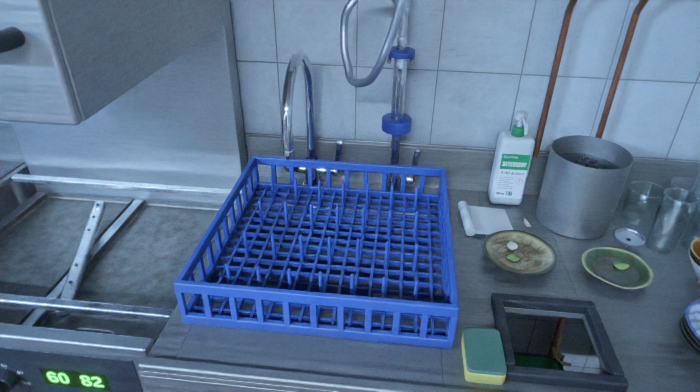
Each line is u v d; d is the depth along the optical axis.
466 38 1.163
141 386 0.934
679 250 1.137
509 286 1.025
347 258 1.077
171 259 1.227
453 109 1.258
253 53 1.239
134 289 1.134
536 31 1.138
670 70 1.150
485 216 1.233
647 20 1.100
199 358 0.858
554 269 1.074
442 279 1.021
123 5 0.728
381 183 1.372
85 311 0.960
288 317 0.885
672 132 1.227
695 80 1.156
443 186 1.171
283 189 1.325
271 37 1.213
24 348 0.912
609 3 1.090
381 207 1.253
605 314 0.961
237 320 0.904
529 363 1.288
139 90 1.254
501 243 1.135
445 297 0.960
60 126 1.336
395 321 0.861
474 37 1.160
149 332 1.026
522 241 1.140
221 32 1.152
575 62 1.164
